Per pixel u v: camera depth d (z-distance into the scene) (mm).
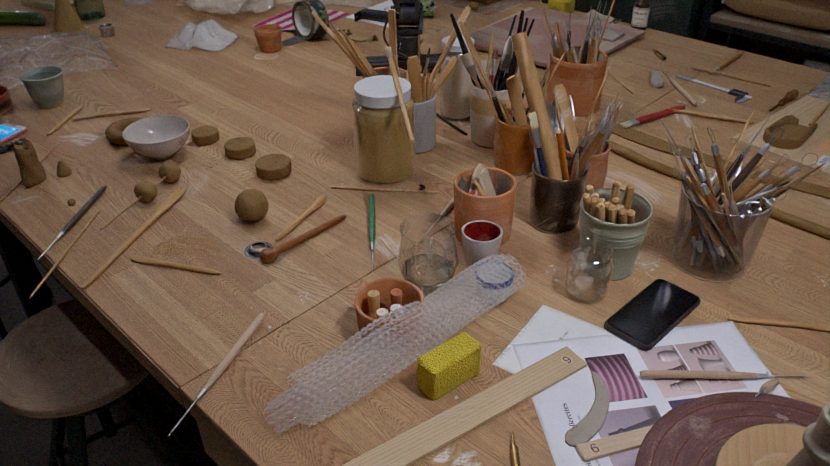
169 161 1323
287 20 2146
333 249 1148
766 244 1146
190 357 944
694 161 1035
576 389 889
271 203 1268
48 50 1958
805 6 2843
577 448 808
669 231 1180
